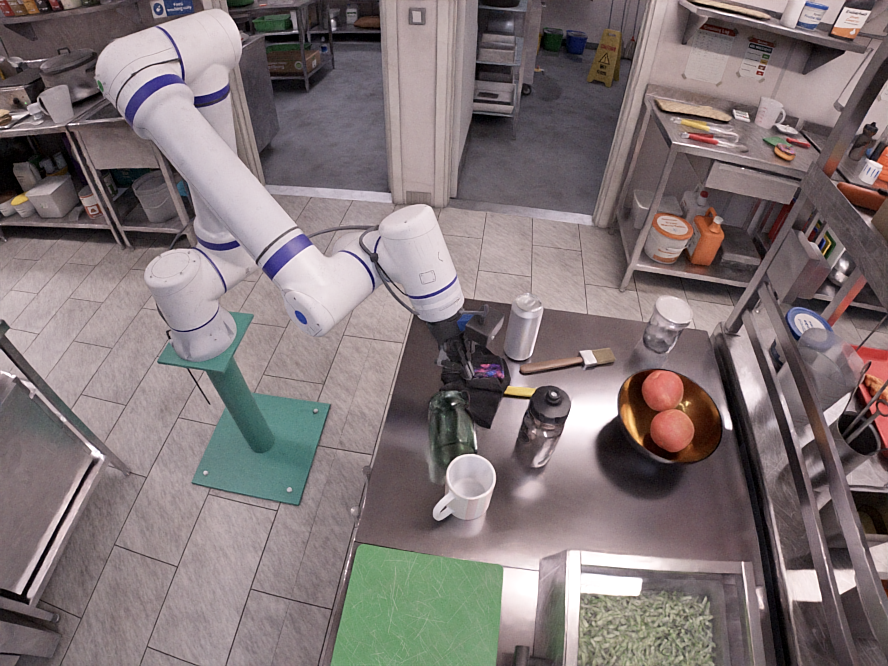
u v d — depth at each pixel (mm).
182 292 1115
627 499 819
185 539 1553
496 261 2625
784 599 649
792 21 1583
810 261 751
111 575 1434
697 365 1034
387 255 797
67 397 1948
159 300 1120
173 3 2158
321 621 1396
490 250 2693
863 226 595
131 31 2293
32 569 1238
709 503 806
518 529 785
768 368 866
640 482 841
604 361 1032
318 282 764
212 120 884
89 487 1480
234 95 2582
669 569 660
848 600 579
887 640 459
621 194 2613
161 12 2200
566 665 574
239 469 1742
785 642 615
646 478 846
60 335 2214
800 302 2465
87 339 2198
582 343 1076
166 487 1686
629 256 2367
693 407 900
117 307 2359
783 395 817
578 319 1128
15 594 1193
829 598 566
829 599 565
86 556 1469
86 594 1375
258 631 1360
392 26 2172
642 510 803
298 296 748
